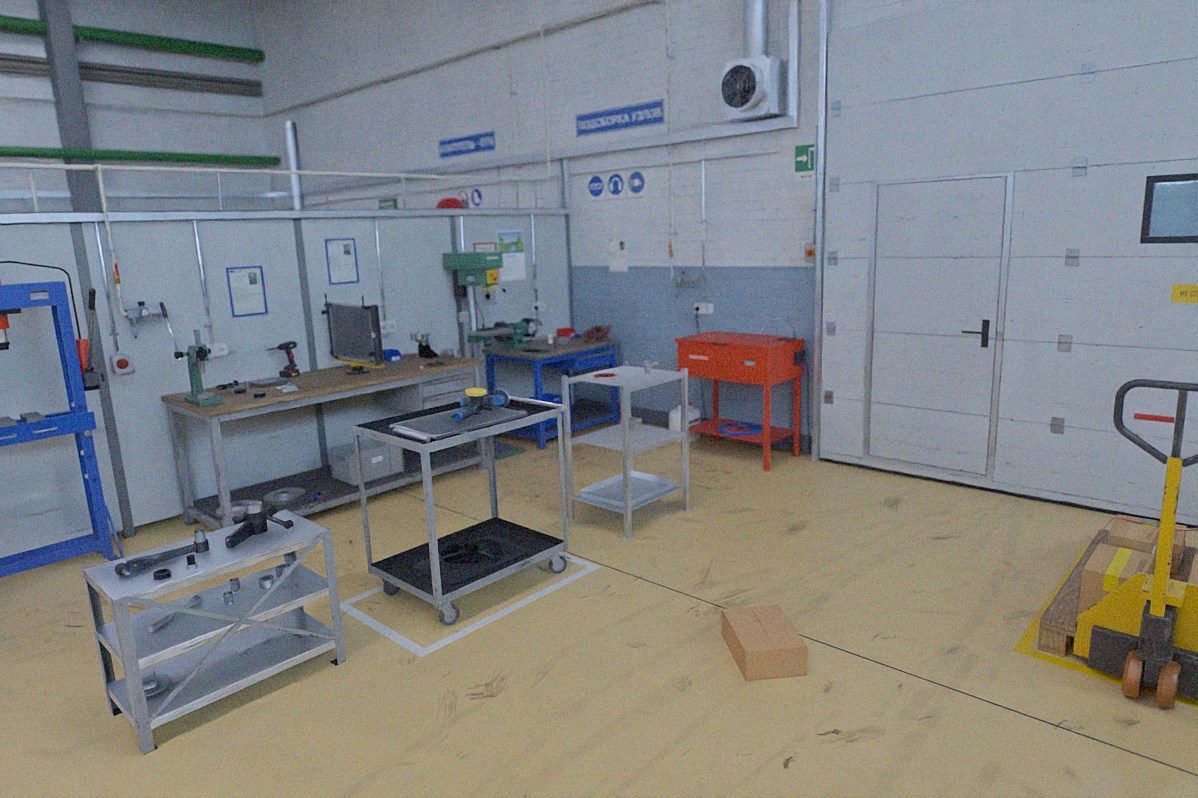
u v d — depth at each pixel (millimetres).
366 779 2539
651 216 6592
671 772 2518
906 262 5059
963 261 4815
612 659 3201
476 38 7690
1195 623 2730
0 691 3125
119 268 4558
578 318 7415
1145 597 2698
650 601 3689
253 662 3058
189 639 2779
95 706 3000
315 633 3138
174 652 2738
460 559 3834
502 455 6136
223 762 2647
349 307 5253
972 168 4683
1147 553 3132
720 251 6181
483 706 2914
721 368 5667
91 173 9296
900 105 4905
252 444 5273
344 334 5366
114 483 4669
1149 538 3251
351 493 5053
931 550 4127
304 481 5304
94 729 2855
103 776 2595
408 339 6102
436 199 8609
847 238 5303
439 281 6256
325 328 5572
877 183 5091
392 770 2578
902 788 2401
